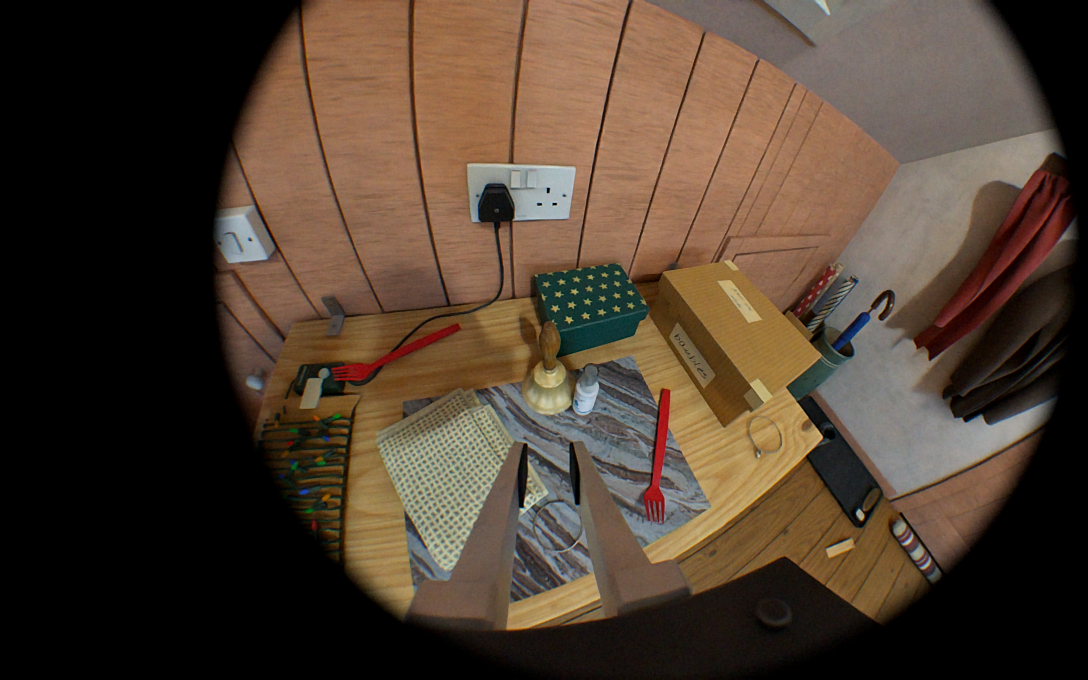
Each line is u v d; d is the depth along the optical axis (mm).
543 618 161
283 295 257
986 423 569
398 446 231
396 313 378
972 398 642
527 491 244
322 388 231
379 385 286
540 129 329
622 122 373
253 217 178
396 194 286
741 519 832
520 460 102
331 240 267
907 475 876
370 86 200
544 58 274
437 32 204
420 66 217
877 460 1021
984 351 625
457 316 419
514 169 338
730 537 772
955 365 768
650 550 242
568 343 409
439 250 365
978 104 410
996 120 457
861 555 716
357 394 263
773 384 349
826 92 474
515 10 226
